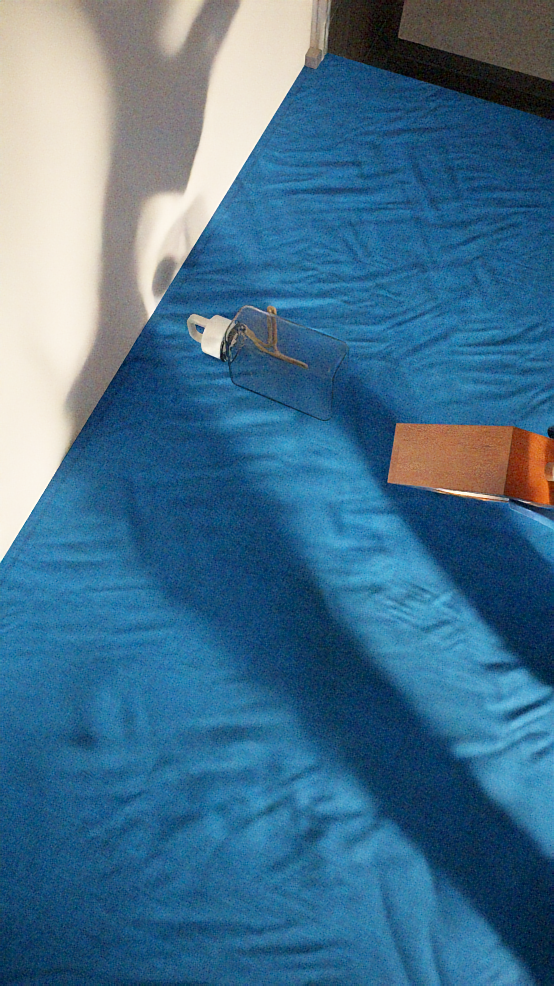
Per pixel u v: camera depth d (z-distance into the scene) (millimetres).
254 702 695
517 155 984
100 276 720
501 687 704
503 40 1552
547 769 675
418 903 630
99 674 704
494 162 978
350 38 1720
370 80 1038
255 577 744
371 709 694
